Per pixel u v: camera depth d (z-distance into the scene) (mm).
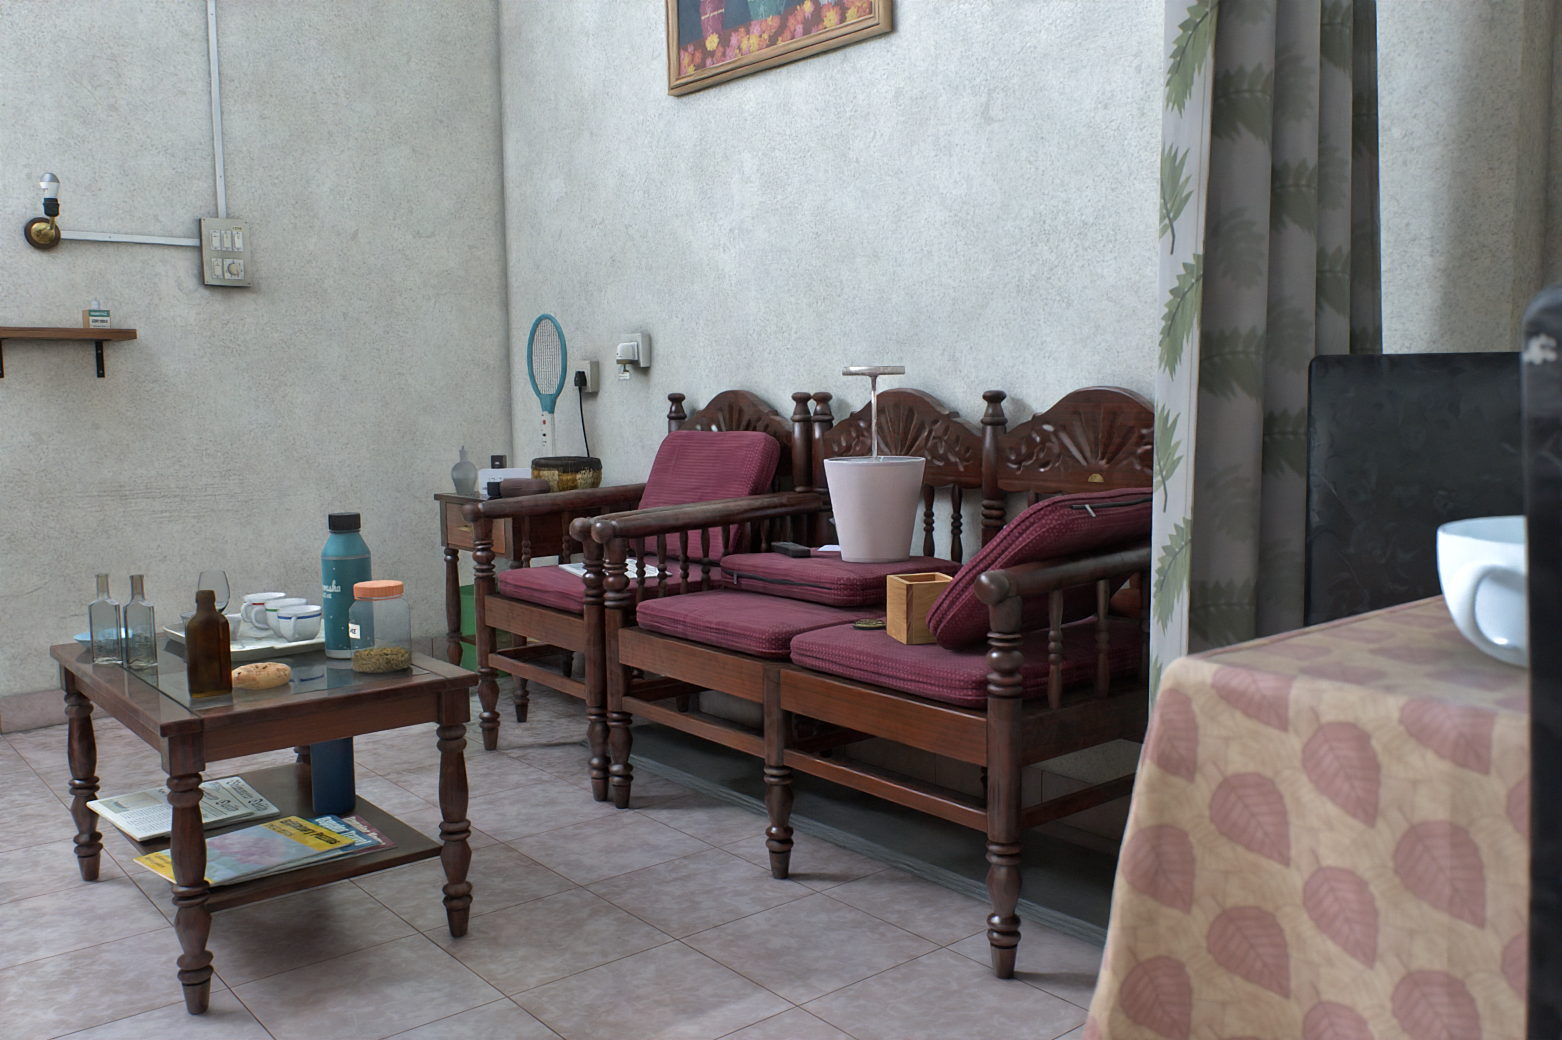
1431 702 580
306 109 3884
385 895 2327
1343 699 605
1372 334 1907
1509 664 654
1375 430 1602
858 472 2611
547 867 2455
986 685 1990
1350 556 1605
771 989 1946
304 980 1993
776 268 3258
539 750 3257
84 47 3501
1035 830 2560
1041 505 1949
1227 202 1706
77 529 3569
